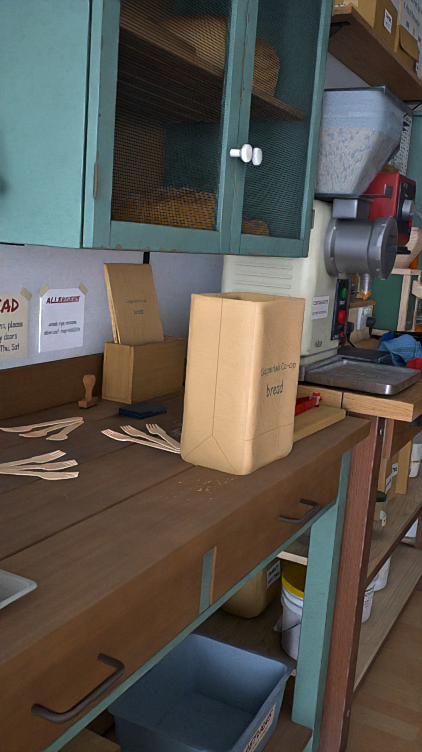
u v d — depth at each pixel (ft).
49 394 4.537
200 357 3.539
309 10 4.690
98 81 2.733
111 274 4.894
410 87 9.315
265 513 3.661
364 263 5.239
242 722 5.133
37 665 1.992
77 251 4.669
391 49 7.845
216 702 5.335
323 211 5.189
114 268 4.933
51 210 2.907
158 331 5.315
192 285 6.067
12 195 2.994
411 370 5.735
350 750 5.761
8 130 2.961
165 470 3.509
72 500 3.029
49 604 2.174
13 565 2.408
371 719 6.163
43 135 2.879
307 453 3.978
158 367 5.079
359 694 6.500
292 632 6.033
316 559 4.954
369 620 6.780
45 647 2.013
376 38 7.338
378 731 6.015
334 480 4.679
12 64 2.908
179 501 3.107
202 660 5.397
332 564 4.915
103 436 4.020
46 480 3.247
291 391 3.801
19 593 2.079
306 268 5.192
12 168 2.976
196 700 5.341
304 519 3.841
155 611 2.772
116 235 2.971
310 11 4.443
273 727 5.023
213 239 3.716
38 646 1.984
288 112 4.374
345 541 5.310
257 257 5.353
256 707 5.218
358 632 5.523
